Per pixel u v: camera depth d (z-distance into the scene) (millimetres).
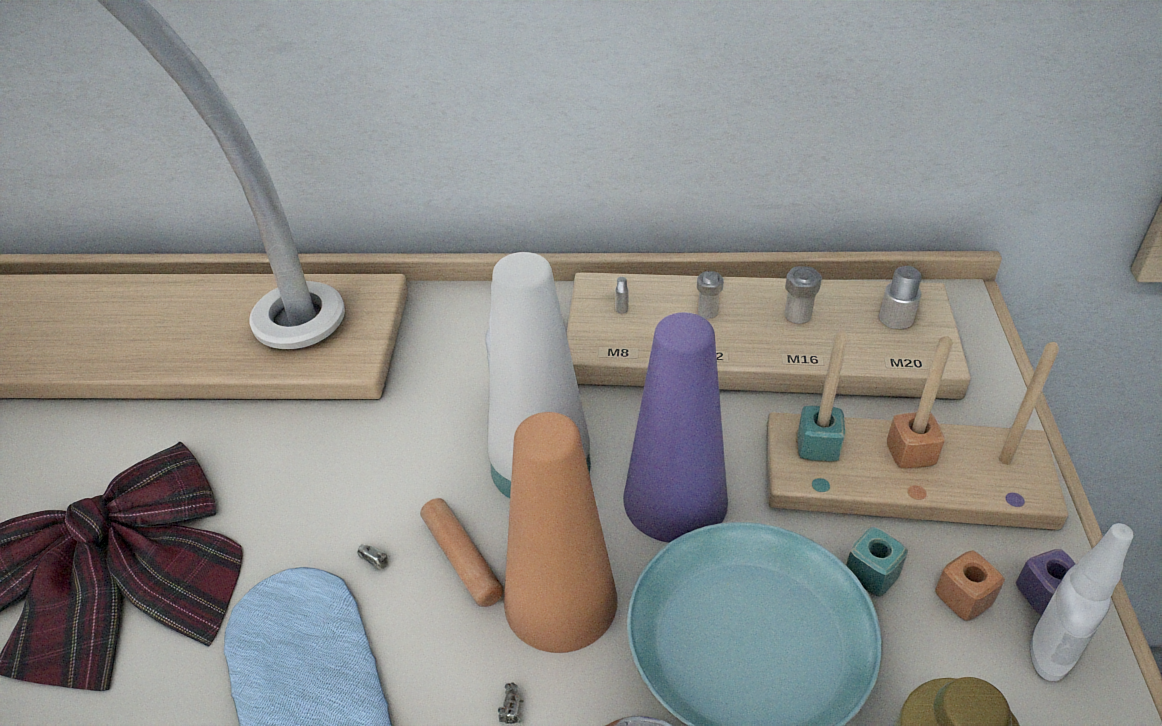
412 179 819
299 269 733
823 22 714
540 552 535
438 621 607
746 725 548
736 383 731
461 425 724
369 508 671
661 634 590
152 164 817
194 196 838
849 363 722
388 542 650
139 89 768
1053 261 860
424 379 760
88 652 592
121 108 781
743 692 562
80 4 721
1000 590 612
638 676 577
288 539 654
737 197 822
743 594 608
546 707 564
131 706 572
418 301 828
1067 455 689
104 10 723
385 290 802
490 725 558
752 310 767
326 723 552
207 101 629
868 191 814
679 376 557
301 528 661
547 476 499
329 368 737
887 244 852
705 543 622
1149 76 735
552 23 720
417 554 643
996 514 634
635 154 796
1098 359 941
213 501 669
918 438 639
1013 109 758
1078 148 780
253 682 570
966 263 818
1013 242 847
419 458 702
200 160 813
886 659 580
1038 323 911
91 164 819
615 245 861
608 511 663
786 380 724
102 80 764
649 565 601
